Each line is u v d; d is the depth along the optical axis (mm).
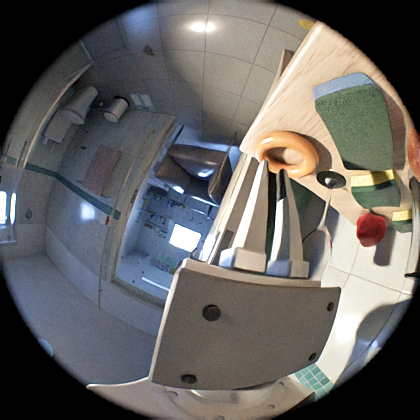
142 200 2905
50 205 984
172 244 3558
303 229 509
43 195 835
